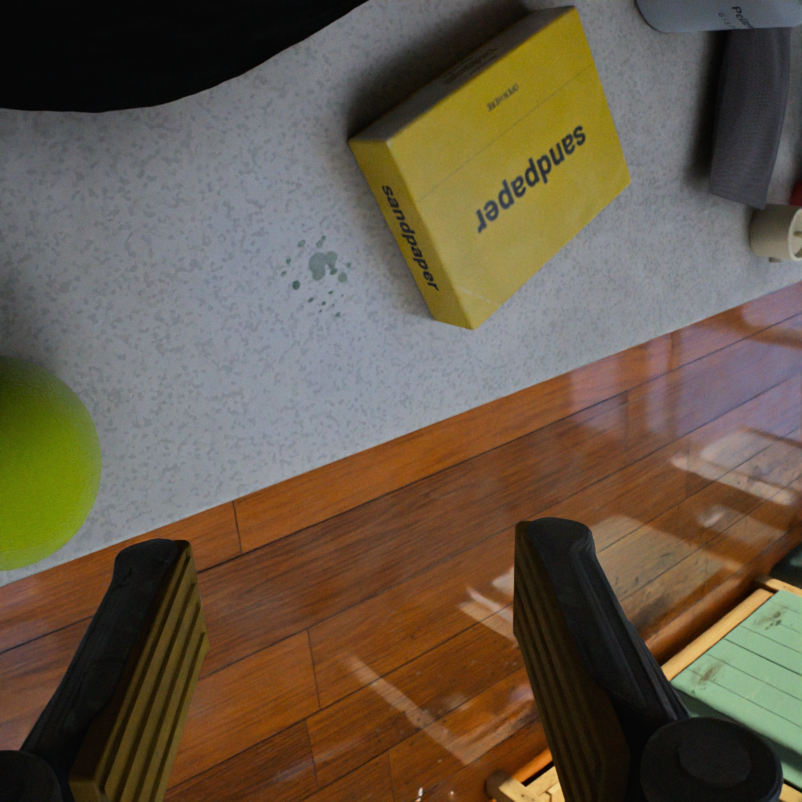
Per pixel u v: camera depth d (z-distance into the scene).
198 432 0.325
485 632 1.854
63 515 0.233
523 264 0.373
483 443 1.698
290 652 1.514
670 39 0.446
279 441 0.349
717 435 2.296
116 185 0.281
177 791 1.427
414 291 0.375
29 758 0.097
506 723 1.999
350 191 0.341
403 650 1.701
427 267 0.356
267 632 1.470
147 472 0.315
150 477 0.316
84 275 0.282
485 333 0.409
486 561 1.794
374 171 0.333
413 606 1.687
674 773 0.090
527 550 0.140
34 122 0.258
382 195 0.342
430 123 0.323
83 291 0.283
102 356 0.293
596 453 1.948
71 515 0.236
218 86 0.295
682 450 2.193
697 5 0.394
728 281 0.539
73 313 0.283
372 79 0.334
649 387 2.023
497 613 1.863
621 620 0.121
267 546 1.426
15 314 0.270
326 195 0.335
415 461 1.593
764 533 2.664
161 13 0.144
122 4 0.137
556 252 0.385
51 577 1.192
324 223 0.337
